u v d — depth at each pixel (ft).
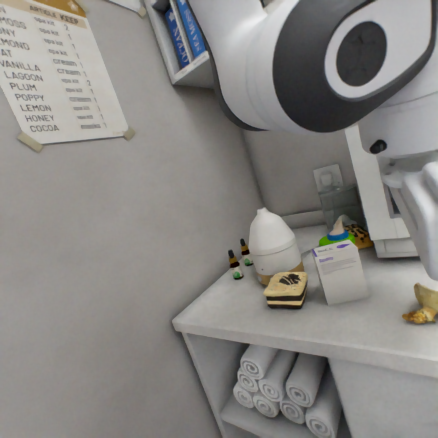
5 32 1.442
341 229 1.779
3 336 1.241
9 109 1.396
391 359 1.108
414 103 0.664
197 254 2.323
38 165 1.457
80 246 1.564
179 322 1.917
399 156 0.795
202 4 0.757
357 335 1.237
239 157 3.112
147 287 1.878
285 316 1.562
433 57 0.608
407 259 1.727
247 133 3.223
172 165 2.251
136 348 1.741
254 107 0.703
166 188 2.160
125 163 1.892
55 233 1.470
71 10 1.750
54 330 1.398
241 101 0.761
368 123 0.774
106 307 1.629
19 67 1.460
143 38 2.212
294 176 3.071
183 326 1.901
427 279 1.469
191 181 2.405
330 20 0.477
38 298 1.364
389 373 1.172
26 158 1.418
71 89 1.658
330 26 0.477
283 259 1.881
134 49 2.118
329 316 1.432
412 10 0.499
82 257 1.563
